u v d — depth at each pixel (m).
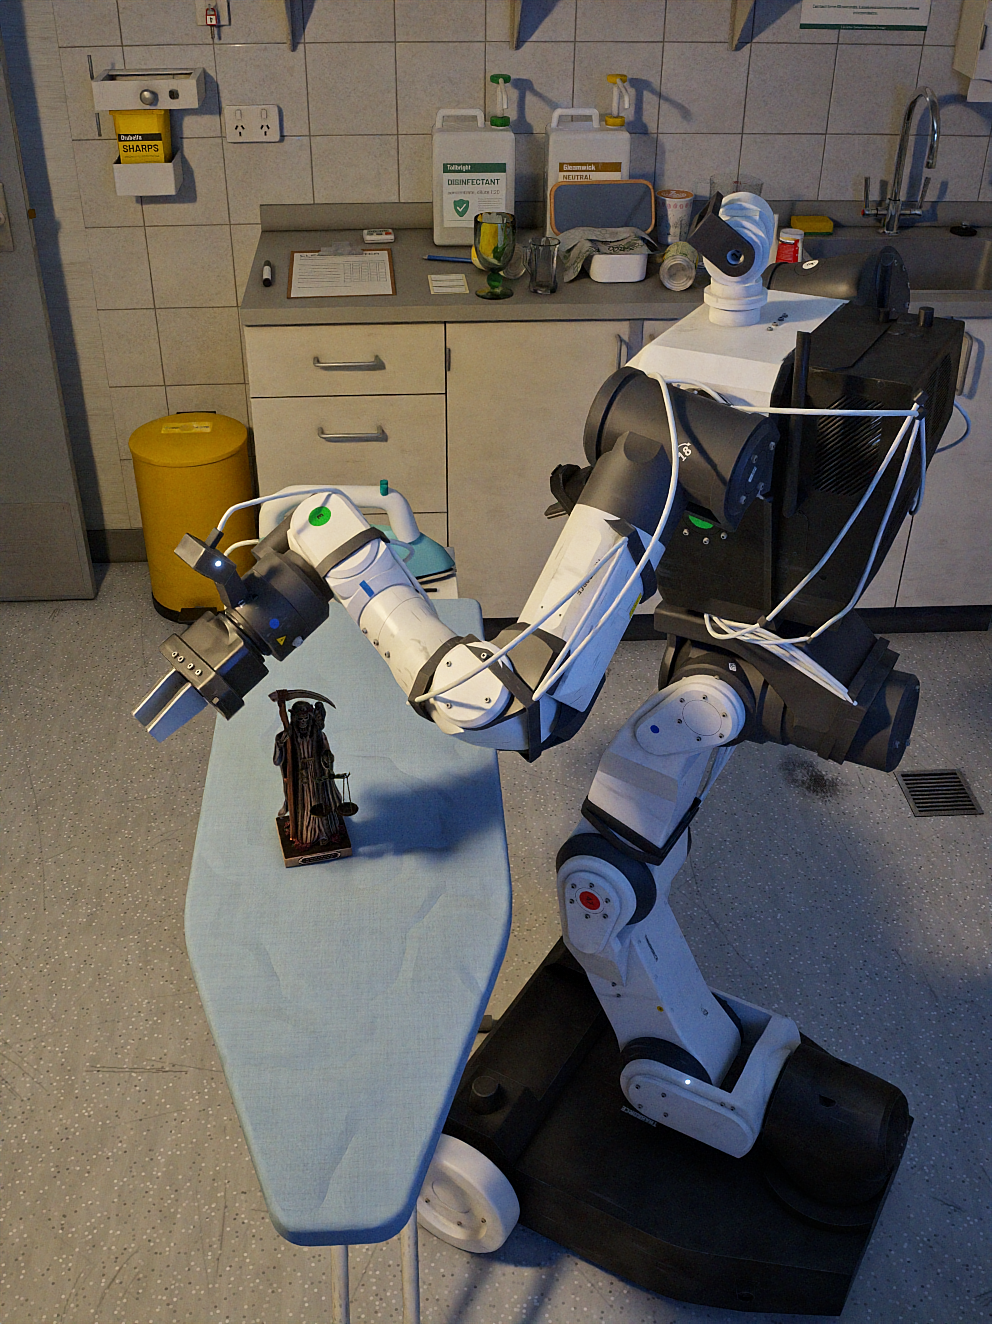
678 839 1.769
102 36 2.929
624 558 1.164
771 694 1.496
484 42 2.991
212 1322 1.885
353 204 3.160
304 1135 1.145
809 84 3.085
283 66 2.991
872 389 1.215
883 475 1.251
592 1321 1.893
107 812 2.805
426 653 1.230
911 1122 1.977
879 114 3.132
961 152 3.193
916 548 3.183
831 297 1.470
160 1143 2.135
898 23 3.014
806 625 1.461
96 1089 2.220
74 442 3.470
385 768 1.561
